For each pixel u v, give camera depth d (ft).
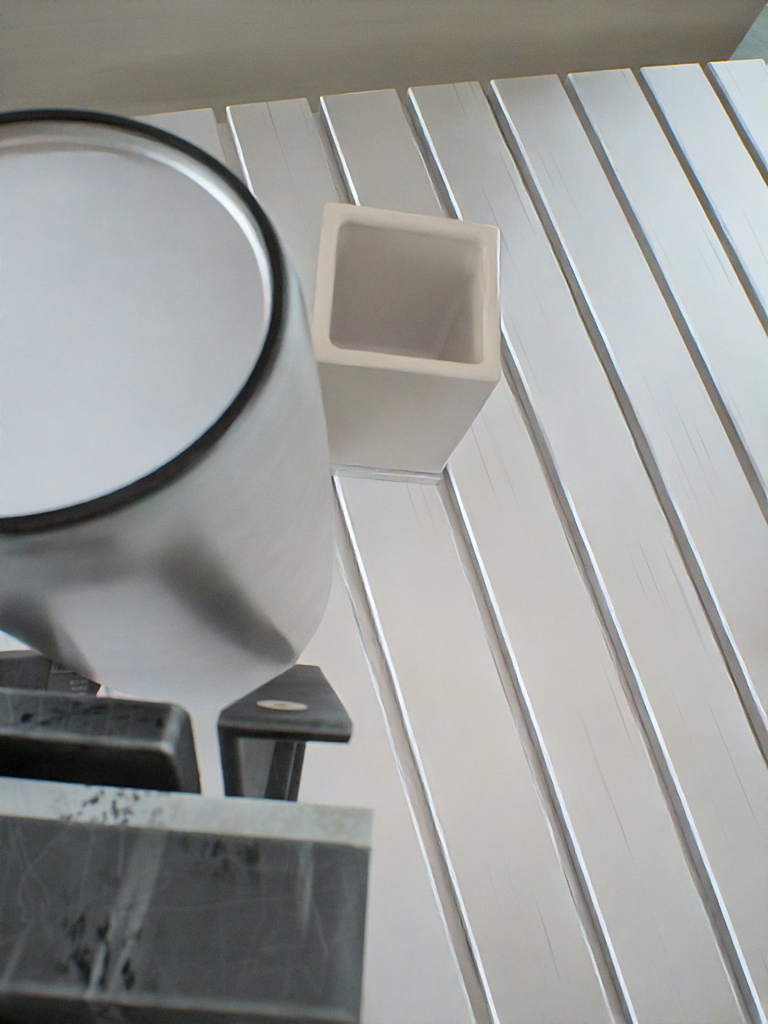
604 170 1.427
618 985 0.943
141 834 0.249
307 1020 0.206
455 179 1.318
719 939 1.004
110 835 0.248
